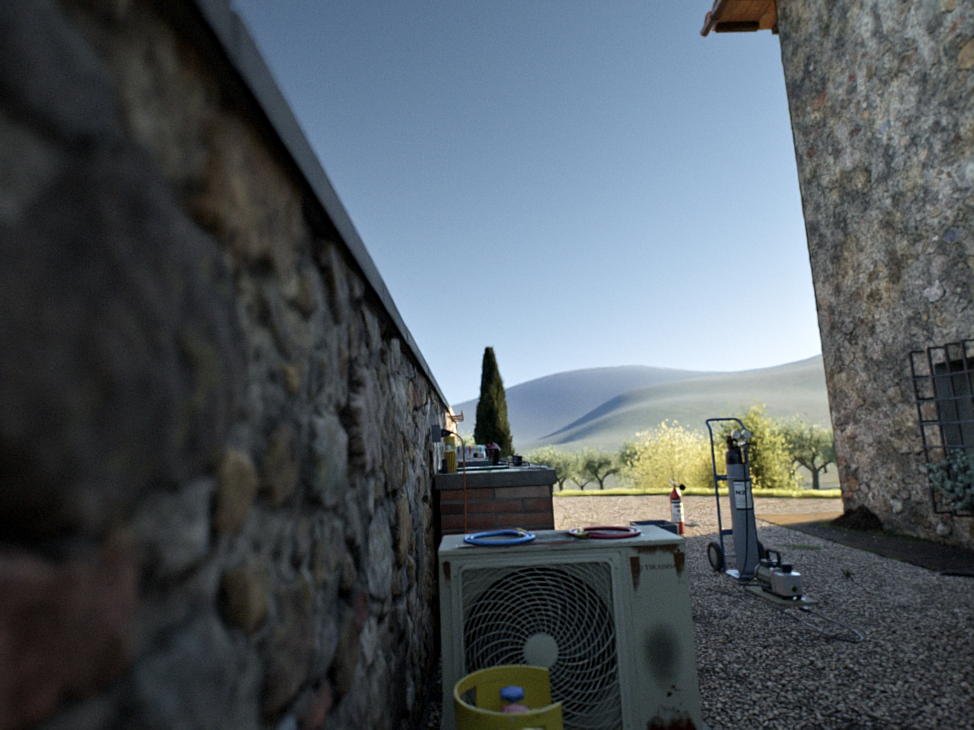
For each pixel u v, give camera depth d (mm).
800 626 2769
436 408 3366
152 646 393
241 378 511
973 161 4150
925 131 4578
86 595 307
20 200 272
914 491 4853
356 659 898
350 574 936
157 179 389
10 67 267
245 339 523
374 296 1196
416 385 2244
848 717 1872
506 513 2822
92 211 318
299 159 641
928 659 2305
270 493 578
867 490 5413
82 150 313
